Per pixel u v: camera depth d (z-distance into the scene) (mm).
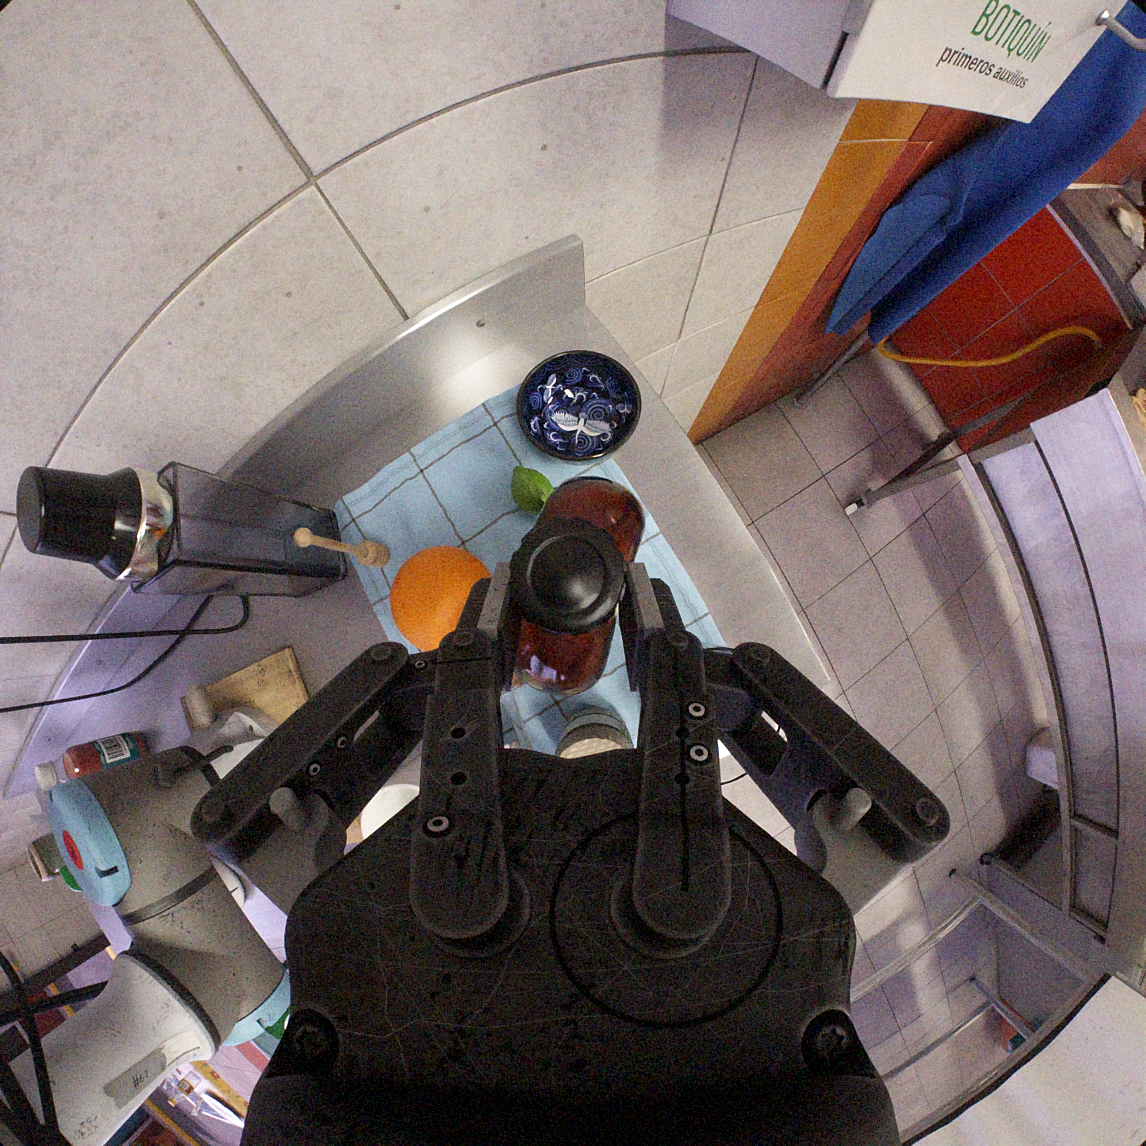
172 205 91
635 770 64
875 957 1074
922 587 1174
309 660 332
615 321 413
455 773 57
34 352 84
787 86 158
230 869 320
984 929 1022
